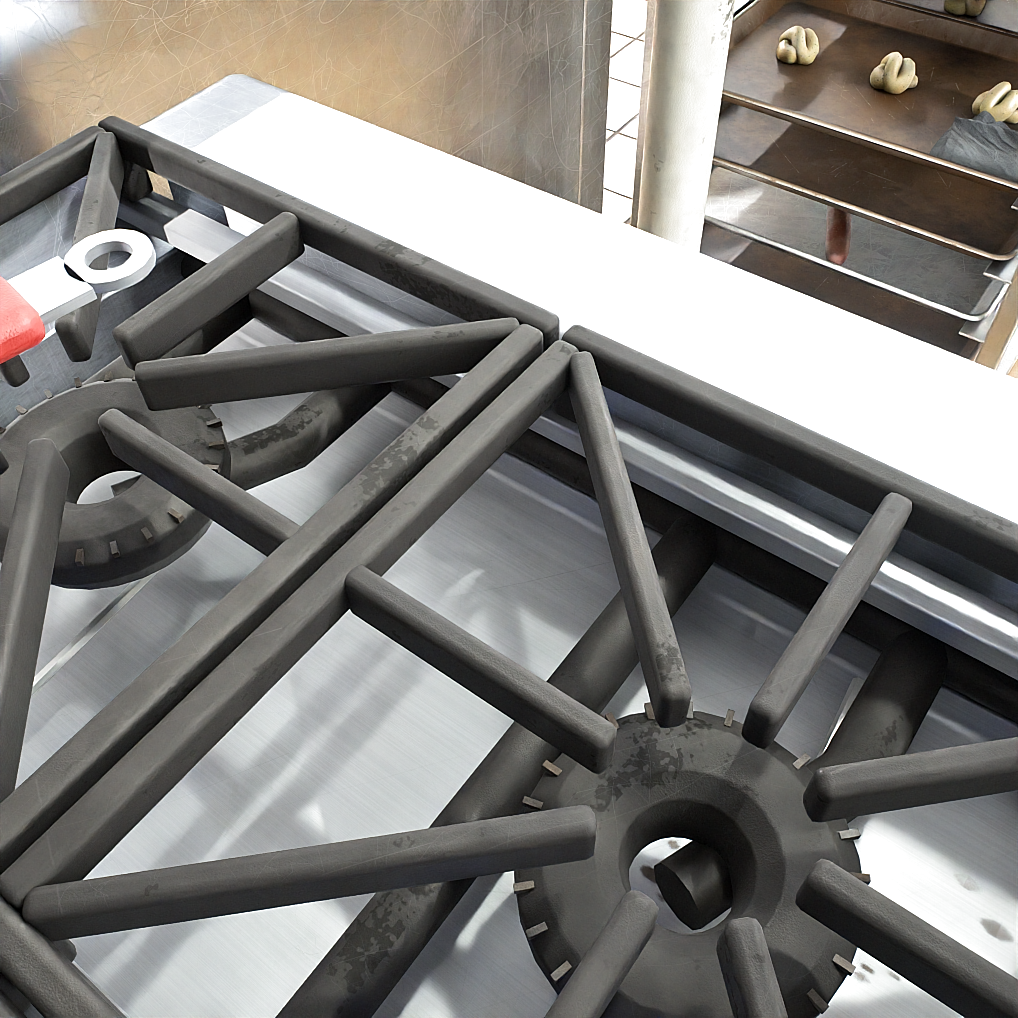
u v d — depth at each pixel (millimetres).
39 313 307
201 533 434
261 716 446
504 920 386
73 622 481
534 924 307
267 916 390
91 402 453
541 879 312
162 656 313
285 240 461
